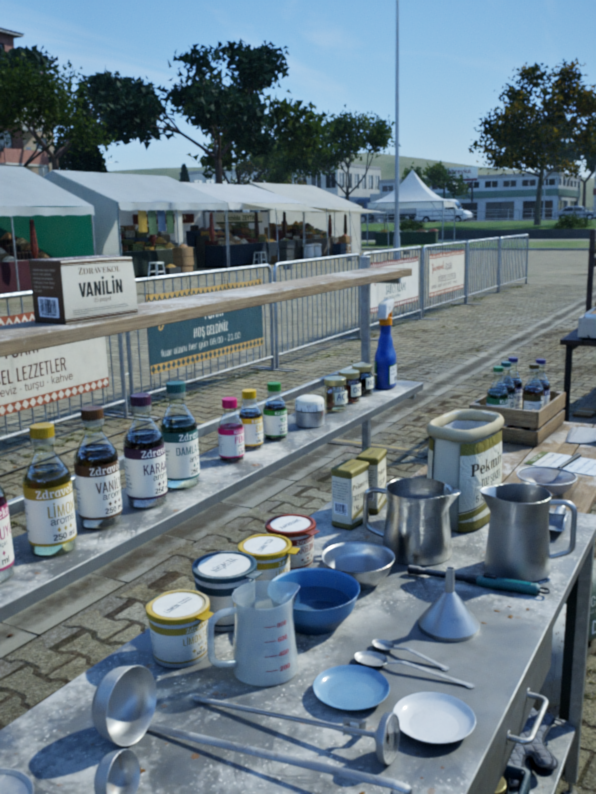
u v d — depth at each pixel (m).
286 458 1.452
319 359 8.655
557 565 1.644
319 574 1.498
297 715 1.167
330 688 1.227
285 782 1.027
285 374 7.849
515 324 11.017
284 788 1.016
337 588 1.482
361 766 1.054
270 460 1.421
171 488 1.283
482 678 1.249
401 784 0.970
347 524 1.853
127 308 1.117
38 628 3.016
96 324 1.040
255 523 4.016
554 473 2.288
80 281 1.044
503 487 1.650
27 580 0.962
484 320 11.512
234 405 1.396
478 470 1.796
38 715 1.179
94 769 1.059
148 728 1.136
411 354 8.818
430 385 7.197
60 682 2.652
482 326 10.908
